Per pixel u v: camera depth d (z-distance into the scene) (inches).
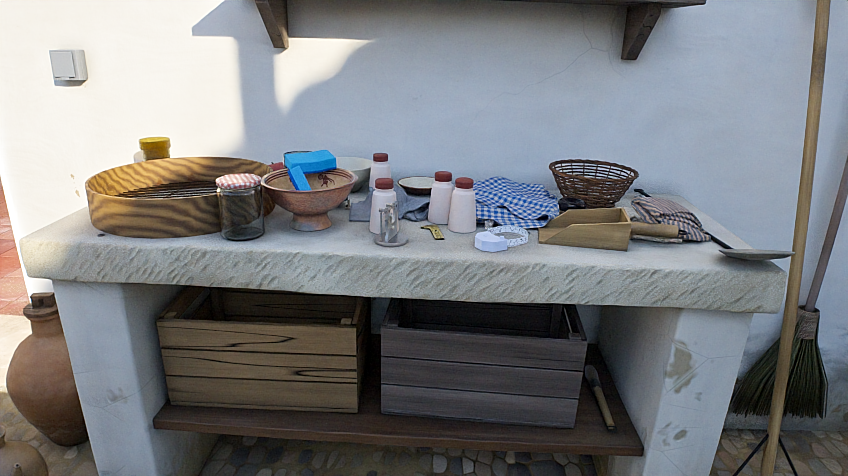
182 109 59.74
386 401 51.87
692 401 45.67
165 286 52.11
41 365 58.09
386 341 49.62
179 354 50.33
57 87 59.41
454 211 45.48
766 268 40.34
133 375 47.32
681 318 43.08
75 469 60.66
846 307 64.27
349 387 51.33
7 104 60.29
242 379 51.24
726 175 59.57
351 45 56.75
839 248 61.81
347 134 59.98
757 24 54.16
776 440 56.53
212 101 59.32
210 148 61.12
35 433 65.77
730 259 41.86
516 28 55.44
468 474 62.64
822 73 51.66
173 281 42.23
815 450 66.95
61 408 59.11
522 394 50.44
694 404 45.77
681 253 42.78
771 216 60.90
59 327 60.28
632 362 52.81
